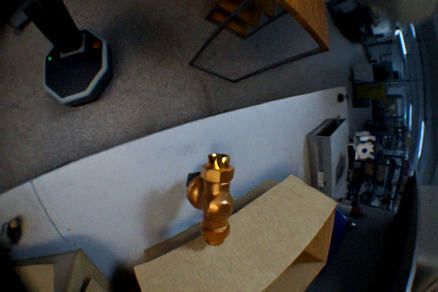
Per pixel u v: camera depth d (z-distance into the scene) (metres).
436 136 2.330
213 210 0.158
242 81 1.523
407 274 0.150
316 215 0.225
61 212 0.121
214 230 0.165
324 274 0.503
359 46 5.788
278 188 0.290
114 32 0.765
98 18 0.647
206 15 1.215
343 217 0.592
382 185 5.551
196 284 0.134
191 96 1.224
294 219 0.224
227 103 1.436
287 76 1.958
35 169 0.427
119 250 0.183
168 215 0.251
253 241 0.195
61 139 0.601
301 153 0.498
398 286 0.154
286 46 1.939
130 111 0.939
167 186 0.251
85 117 0.724
